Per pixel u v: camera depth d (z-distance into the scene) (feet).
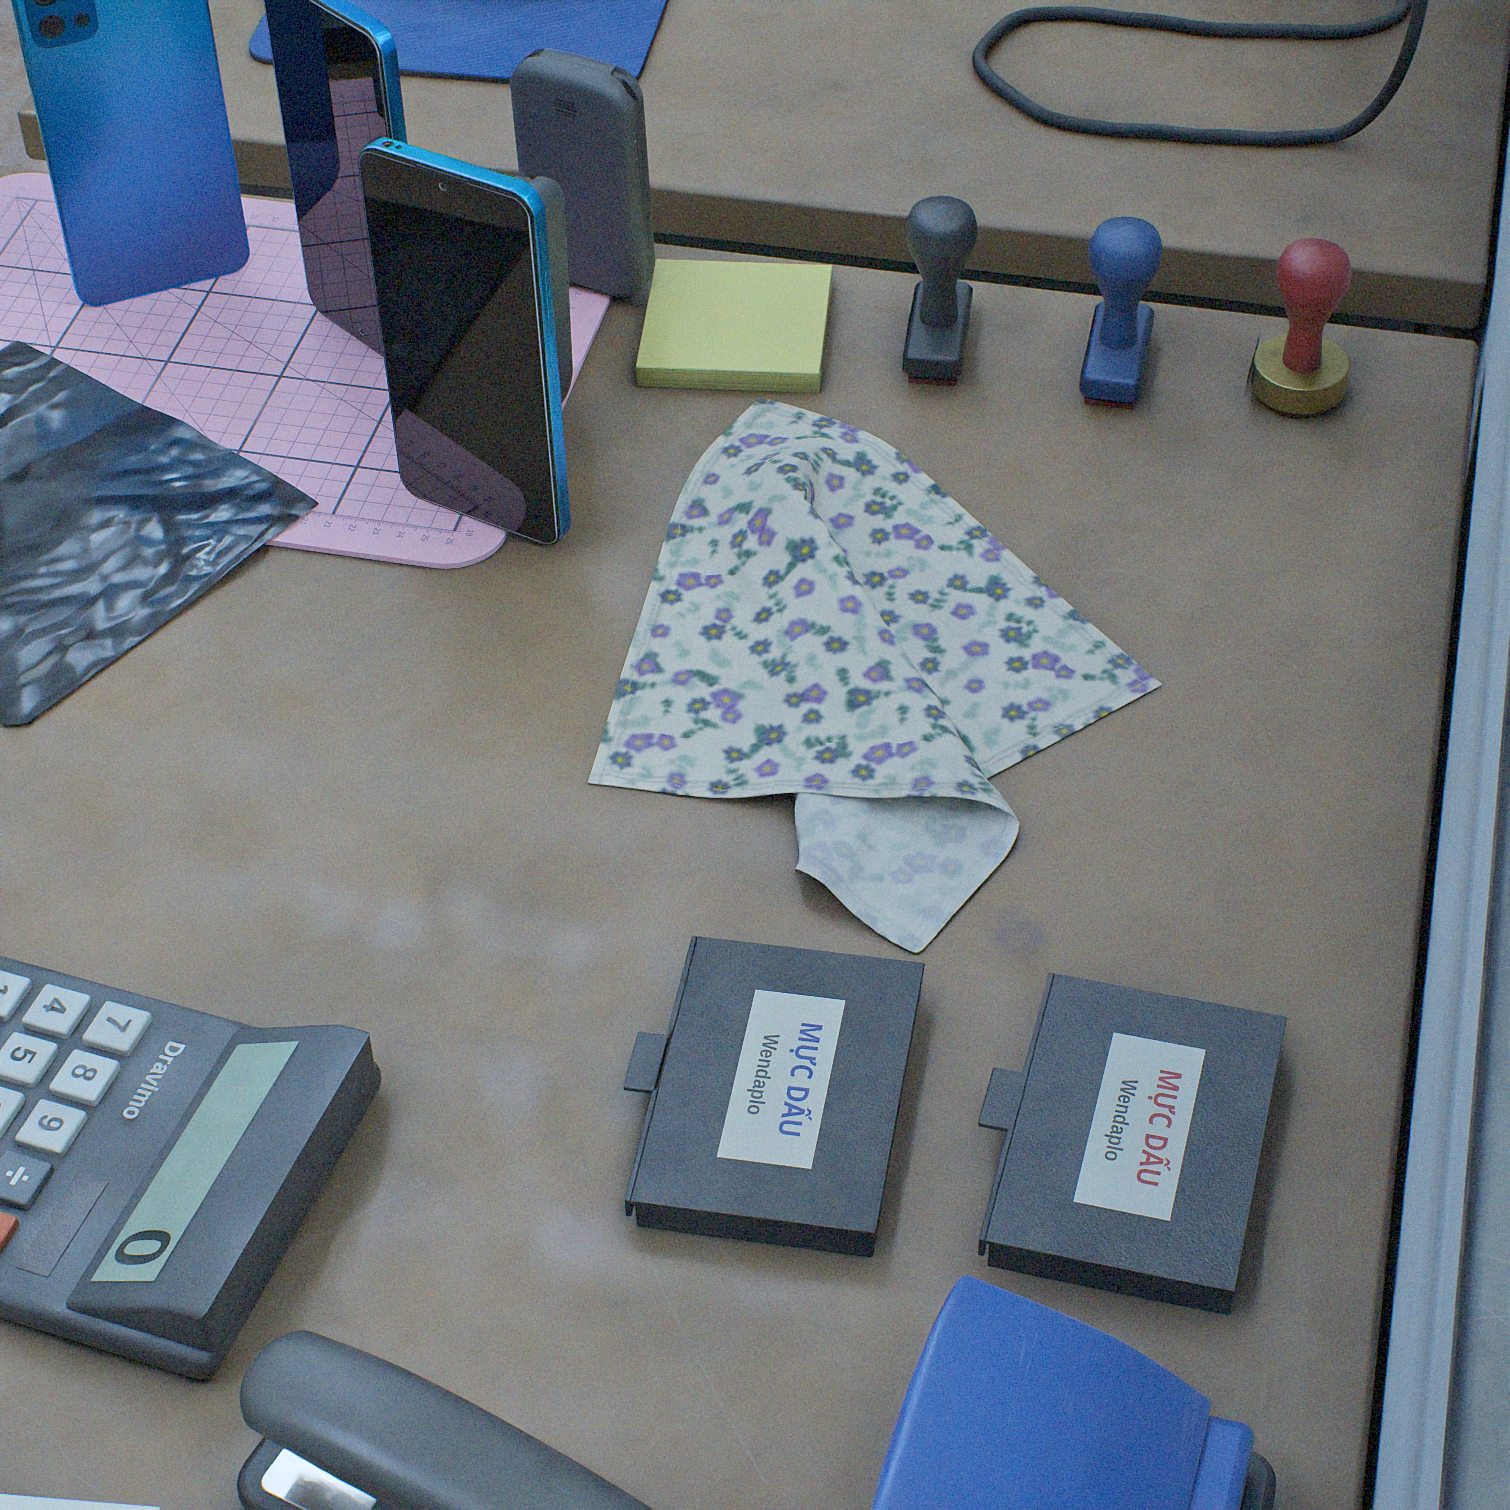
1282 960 3.355
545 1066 3.268
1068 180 4.436
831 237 4.441
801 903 3.430
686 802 3.547
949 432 4.025
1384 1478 2.809
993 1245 3.044
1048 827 3.507
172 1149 3.119
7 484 3.929
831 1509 2.877
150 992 3.355
